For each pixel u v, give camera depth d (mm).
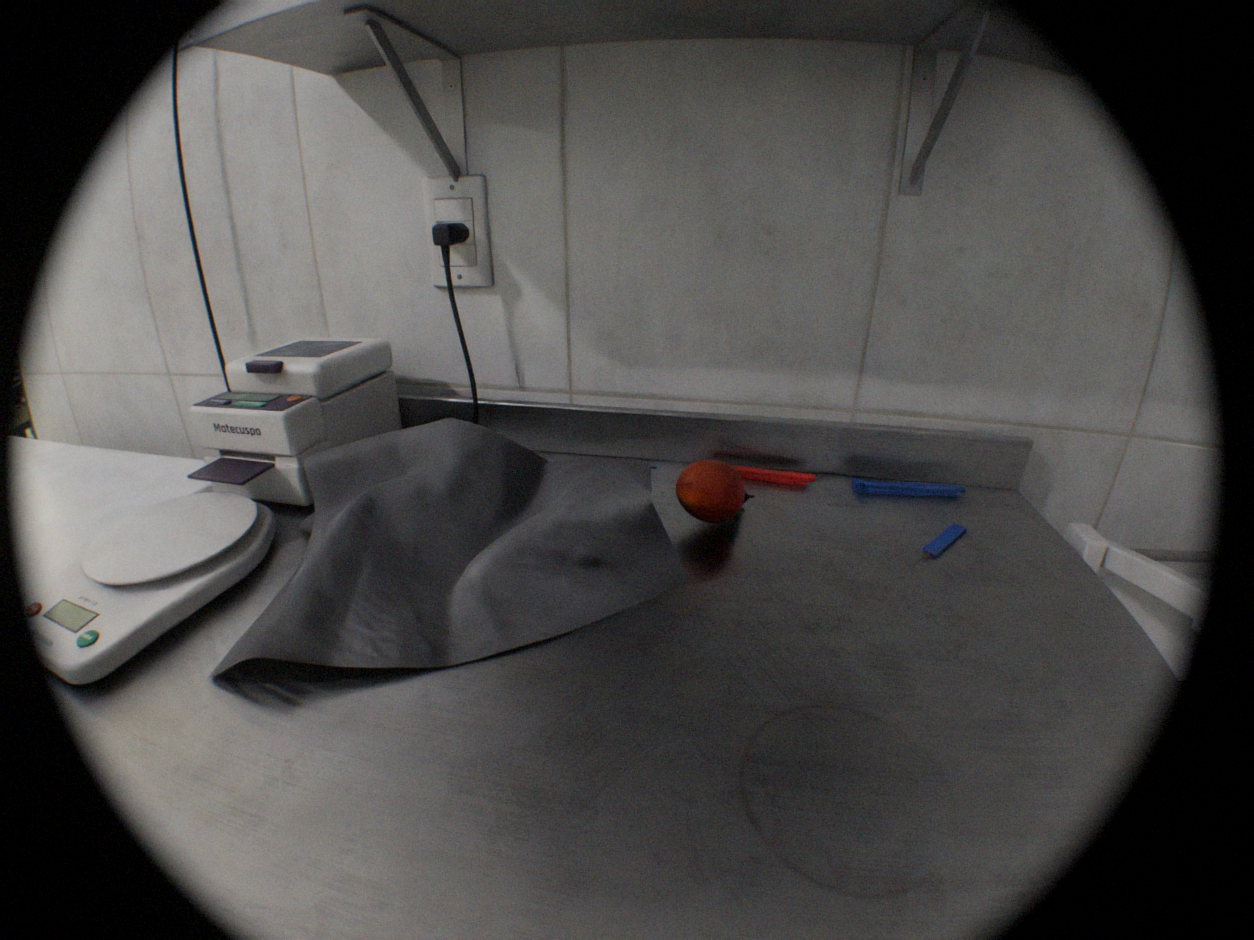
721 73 473
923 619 371
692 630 365
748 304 558
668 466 610
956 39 390
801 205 509
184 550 381
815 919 198
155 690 297
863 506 525
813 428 573
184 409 772
